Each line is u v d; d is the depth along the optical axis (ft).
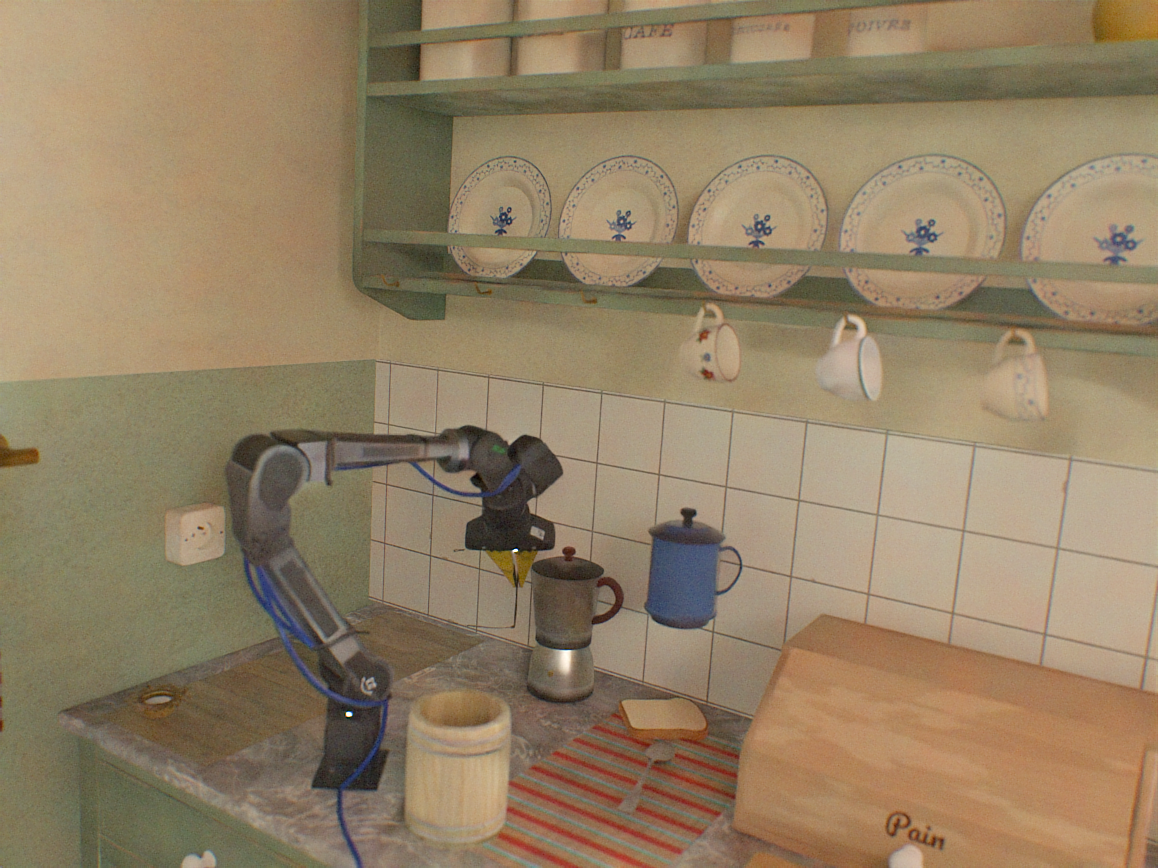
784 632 4.640
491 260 5.198
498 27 4.399
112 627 4.658
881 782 3.486
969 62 3.380
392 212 5.104
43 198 4.112
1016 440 4.036
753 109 4.483
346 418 5.715
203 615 5.079
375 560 6.024
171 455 4.790
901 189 4.131
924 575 4.265
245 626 5.317
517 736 4.446
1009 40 3.897
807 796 3.612
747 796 3.739
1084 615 3.944
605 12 4.544
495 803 3.599
